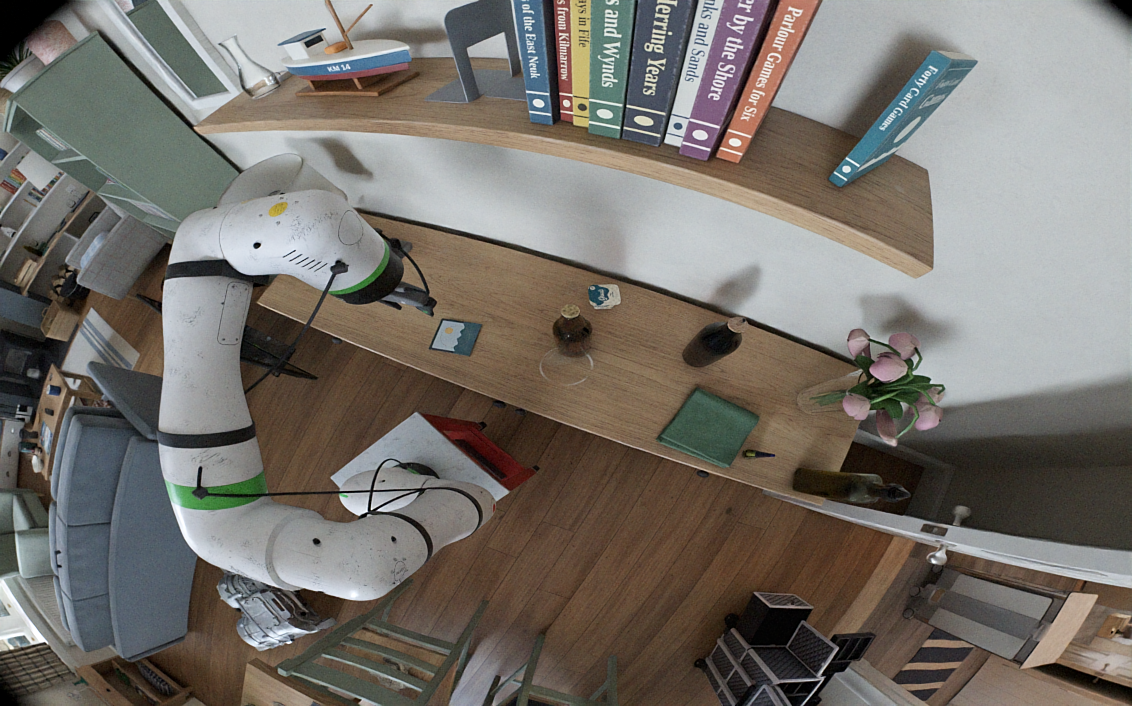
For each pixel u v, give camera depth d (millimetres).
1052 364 456
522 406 820
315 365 1675
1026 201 240
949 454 1256
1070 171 163
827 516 1519
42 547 937
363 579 290
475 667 1316
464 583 1439
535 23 159
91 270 1264
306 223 267
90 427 769
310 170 580
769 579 1447
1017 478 998
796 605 1170
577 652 1354
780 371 844
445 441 951
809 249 544
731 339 636
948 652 1238
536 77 221
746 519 1522
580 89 232
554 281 892
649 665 1332
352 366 1675
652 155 272
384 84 303
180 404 277
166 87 358
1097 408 455
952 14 84
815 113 289
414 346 851
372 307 875
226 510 297
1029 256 307
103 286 1415
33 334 1547
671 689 1287
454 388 1655
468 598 1420
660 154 272
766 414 819
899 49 157
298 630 1144
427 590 1424
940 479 1418
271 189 663
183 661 1117
